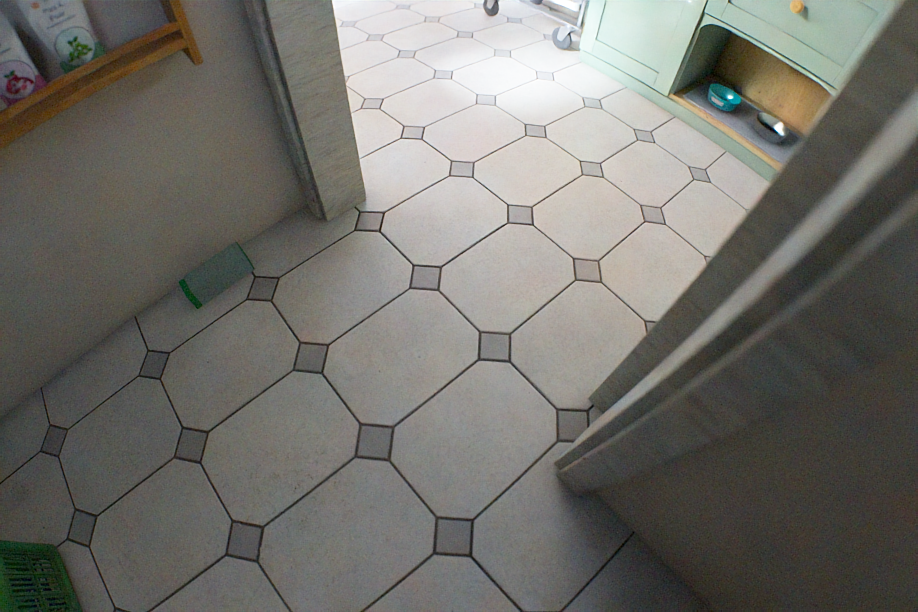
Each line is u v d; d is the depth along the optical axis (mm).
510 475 753
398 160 1163
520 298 944
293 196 1014
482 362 865
